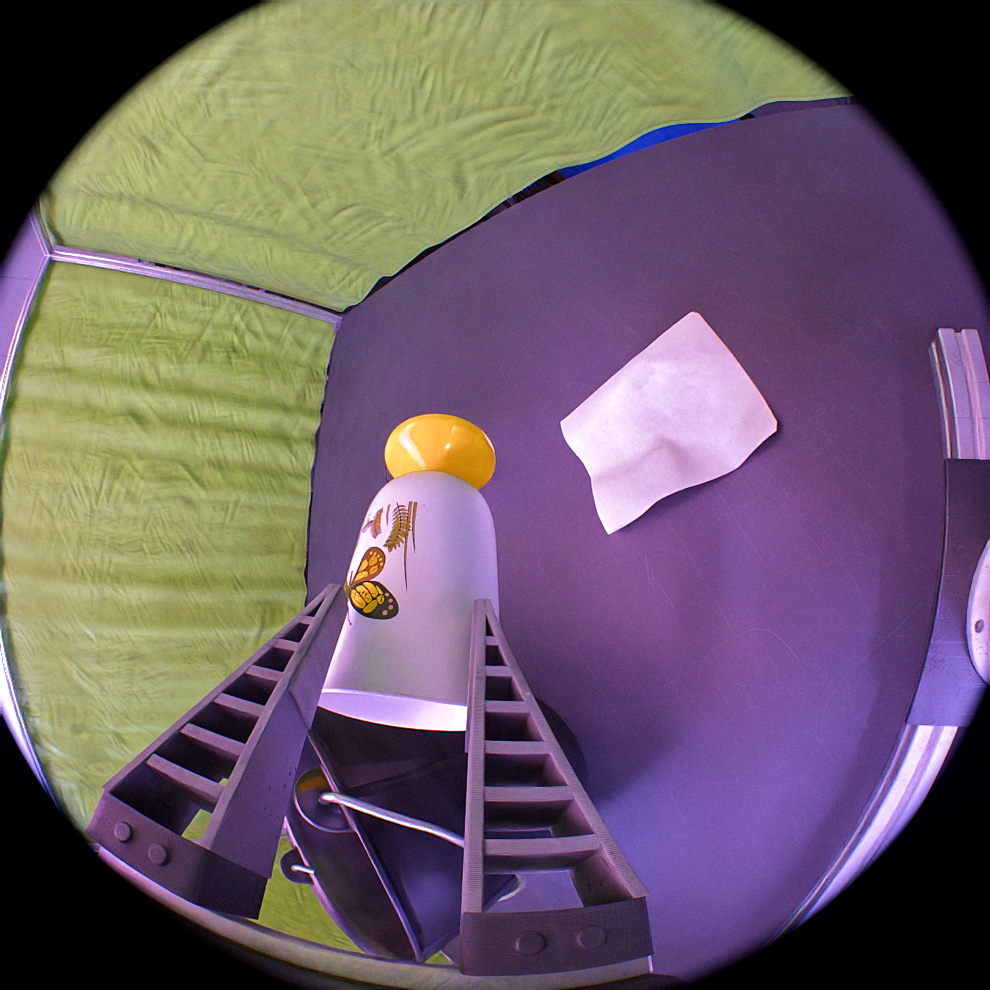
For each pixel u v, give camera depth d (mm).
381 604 120
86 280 467
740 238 276
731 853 207
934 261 133
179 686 672
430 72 280
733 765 239
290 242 638
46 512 462
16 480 397
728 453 289
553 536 414
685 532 313
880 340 188
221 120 278
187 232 518
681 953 180
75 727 434
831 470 225
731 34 144
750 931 146
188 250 566
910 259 152
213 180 400
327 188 476
